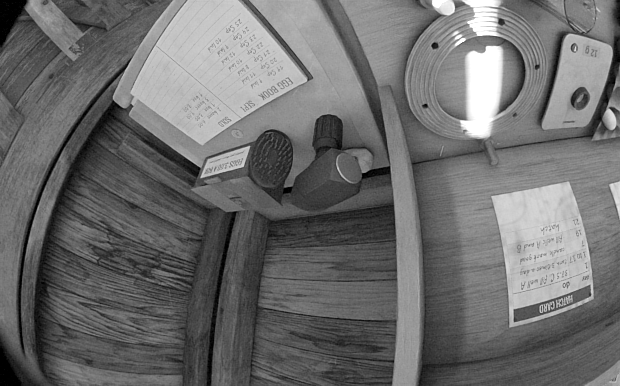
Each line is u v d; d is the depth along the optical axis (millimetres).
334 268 544
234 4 172
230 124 365
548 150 293
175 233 565
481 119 308
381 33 215
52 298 170
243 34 212
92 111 280
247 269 591
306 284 558
